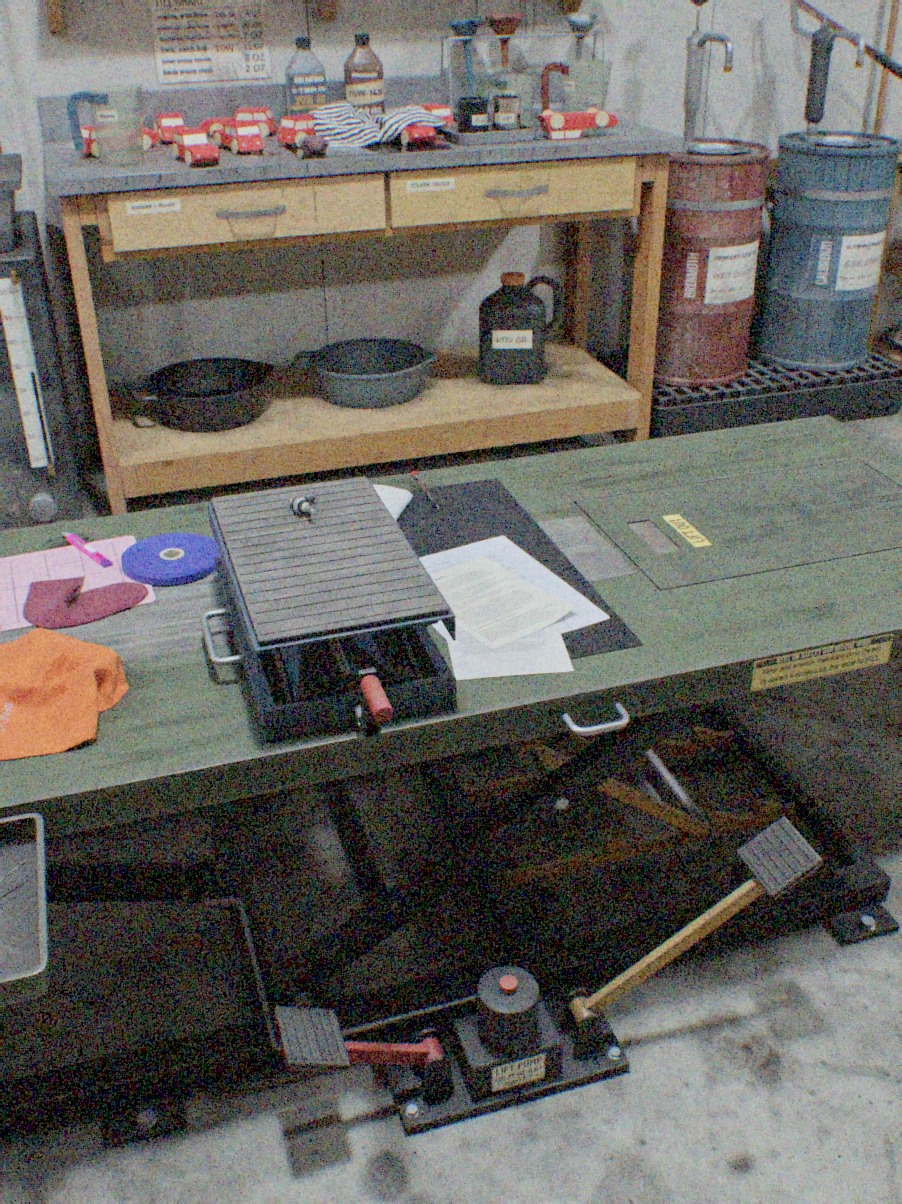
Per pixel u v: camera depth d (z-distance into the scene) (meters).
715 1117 1.511
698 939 1.560
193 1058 1.529
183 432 3.043
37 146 3.003
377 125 2.841
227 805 2.003
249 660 1.403
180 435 3.026
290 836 2.000
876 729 2.242
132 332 3.311
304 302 3.423
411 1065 1.569
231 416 3.027
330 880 1.906
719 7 3.373
